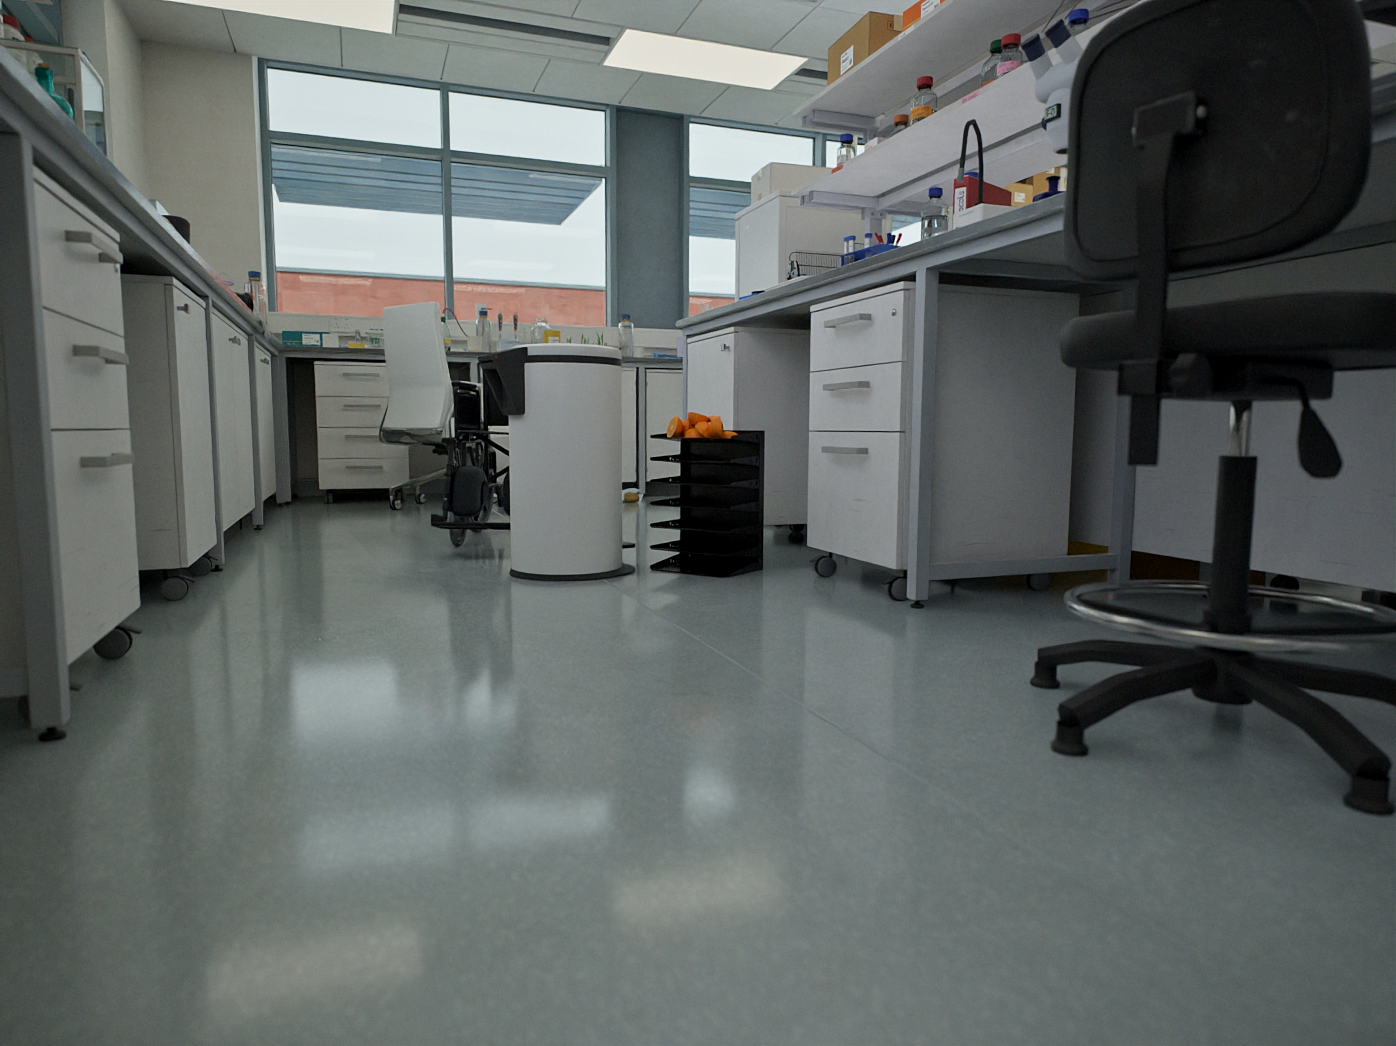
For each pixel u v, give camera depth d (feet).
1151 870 3.052
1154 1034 2.224
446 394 15.377
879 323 7.774
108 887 2.908
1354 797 3.562
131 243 6.917
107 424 5.314
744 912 2.776
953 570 7.578
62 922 2.702
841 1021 2.267
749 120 21.730
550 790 3.701
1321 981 2.442
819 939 2.631
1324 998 2.368
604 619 7.002
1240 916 2.766
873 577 9.039
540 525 8.705
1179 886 2.946
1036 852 3.176
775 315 11.145
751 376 10.913
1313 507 6.632
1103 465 8.496
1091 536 8.664
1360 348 3.547
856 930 2.679
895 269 7.564
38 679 4.191
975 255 6.637
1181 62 3.784
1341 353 3.754
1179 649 4.610
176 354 7.422
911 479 7.439
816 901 2.842
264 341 14.089
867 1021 2.268
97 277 5.212
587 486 8.709
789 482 11.233
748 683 5.265
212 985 2.401
